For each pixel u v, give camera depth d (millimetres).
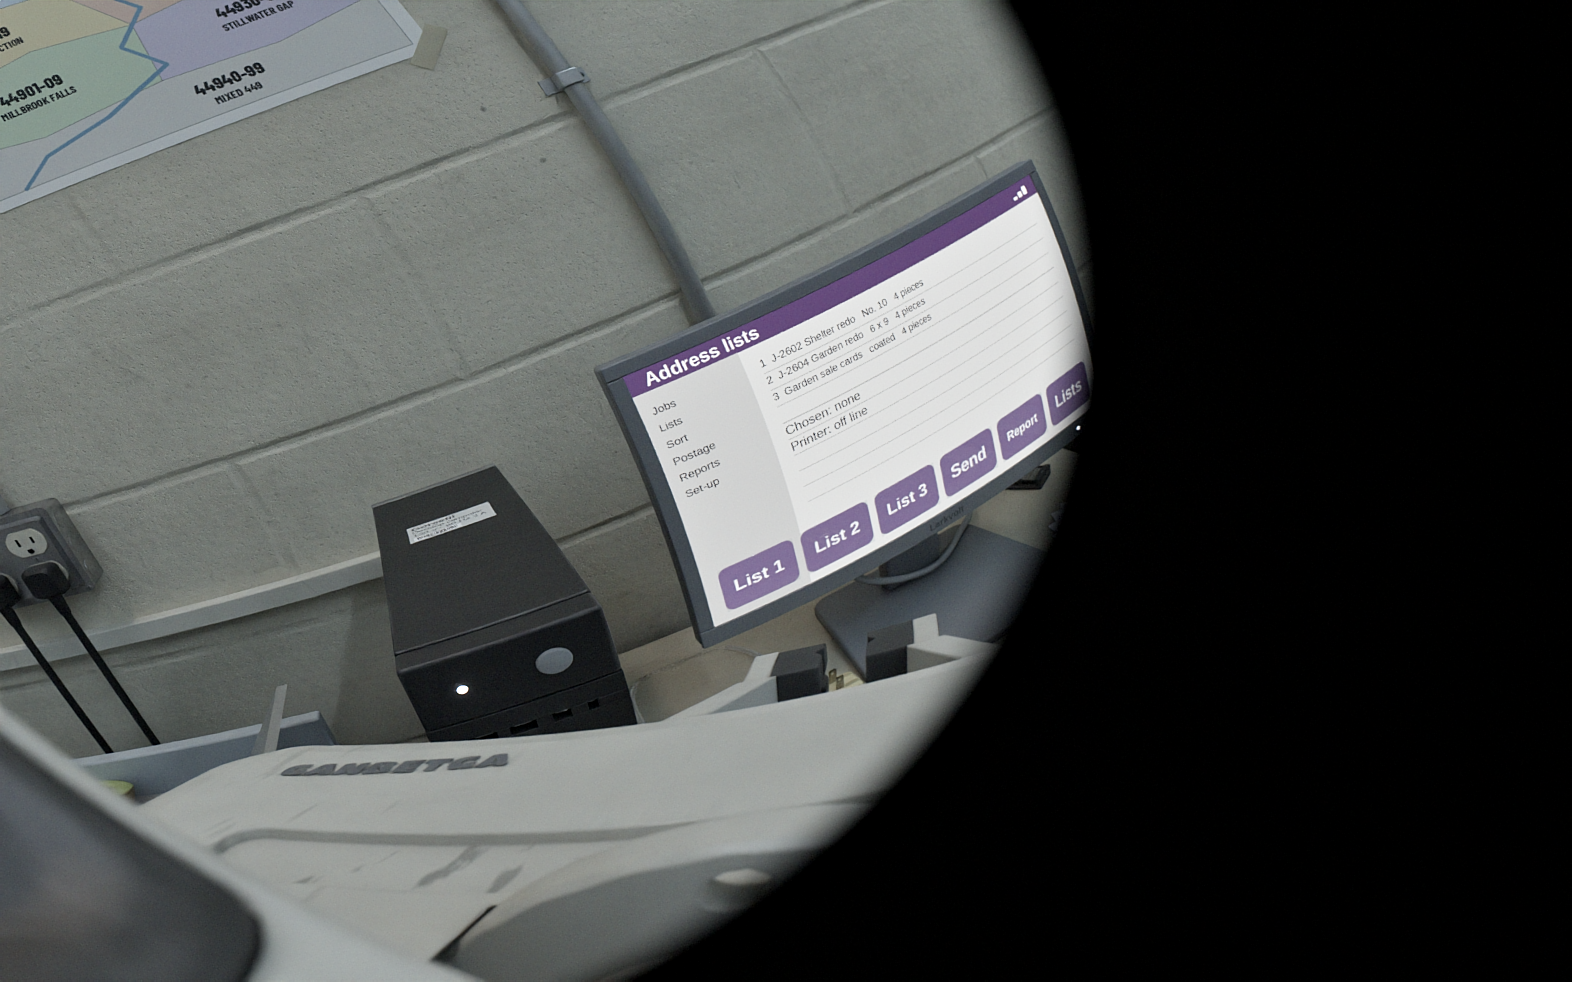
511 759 98
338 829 91
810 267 586
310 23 691
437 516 544
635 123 624
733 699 99
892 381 407
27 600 766
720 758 70
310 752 129
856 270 416
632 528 651
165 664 778
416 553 493
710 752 73
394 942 55
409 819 88
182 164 734
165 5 722
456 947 52
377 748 123
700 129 606
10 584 754
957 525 454
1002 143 490
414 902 63
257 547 746
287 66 701
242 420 741
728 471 450
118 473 774
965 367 383
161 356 754
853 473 417
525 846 71
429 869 74
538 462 674
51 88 757
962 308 384
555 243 656
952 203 385
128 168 747
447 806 89
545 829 71
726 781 64
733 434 449
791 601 426
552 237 656
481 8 650
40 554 750
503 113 657
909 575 421
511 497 516
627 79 621
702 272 619
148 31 729
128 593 781
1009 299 366
